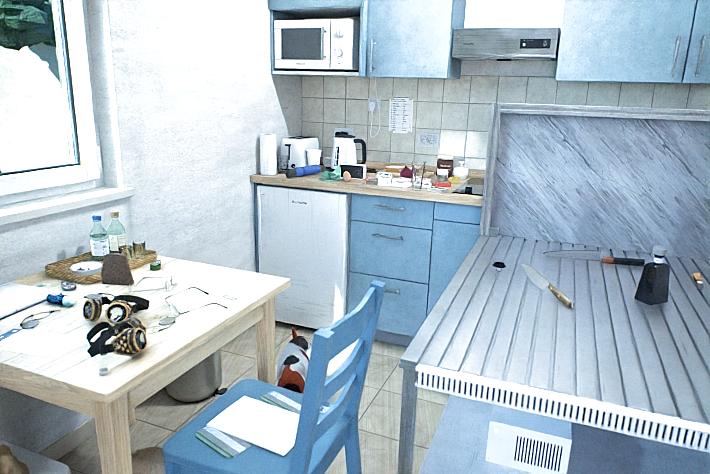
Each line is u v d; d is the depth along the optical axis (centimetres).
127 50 210.1
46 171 193.2
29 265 183.1
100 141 215.9
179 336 140.2
